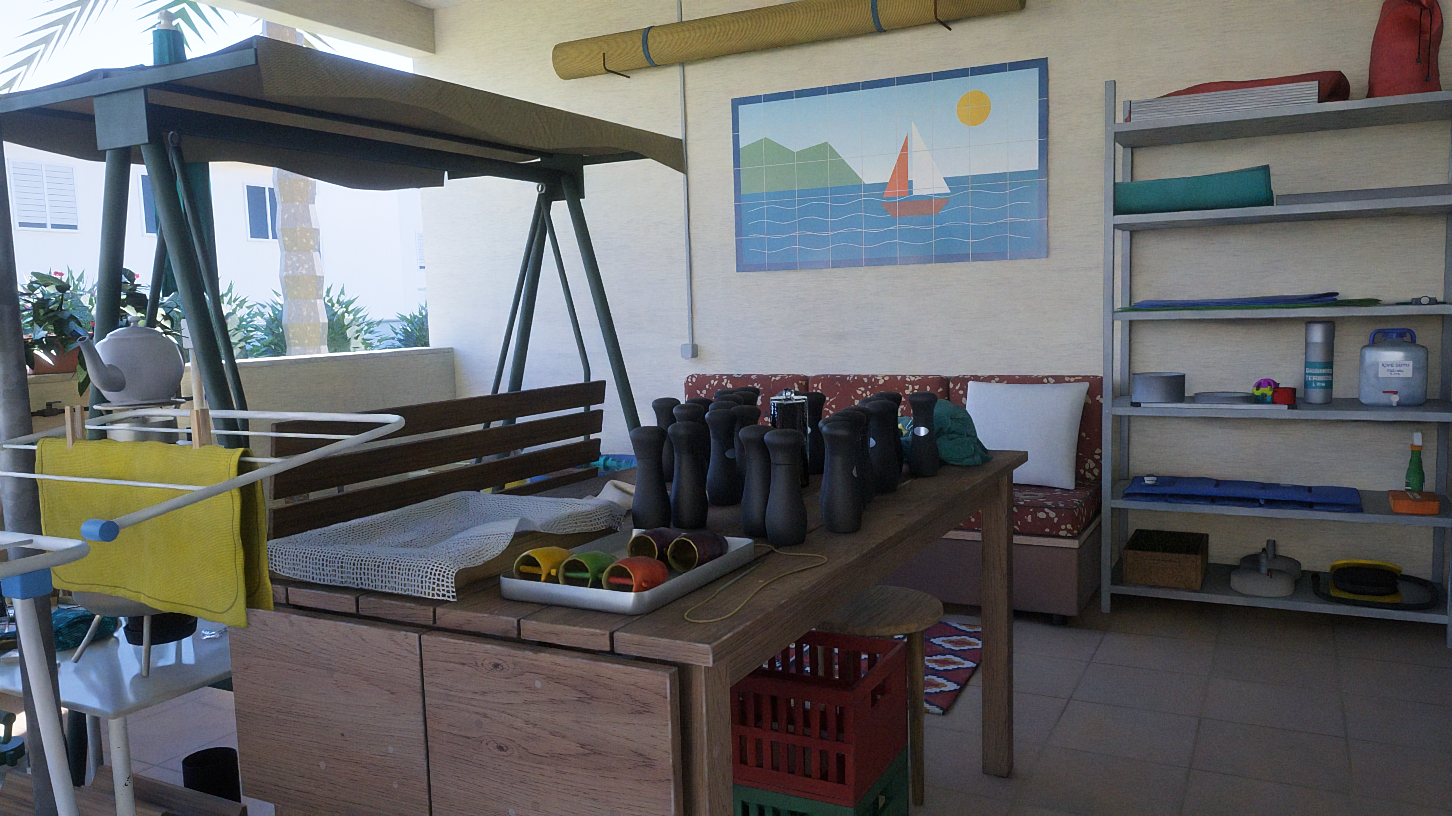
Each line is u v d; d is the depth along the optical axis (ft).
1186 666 10.274
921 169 13.981
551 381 17.178
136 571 3.807
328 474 6.570
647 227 16.030
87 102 6.578
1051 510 11.367
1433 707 9.100
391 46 16.900
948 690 9.759
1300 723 8.847
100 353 4.942
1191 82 12.421
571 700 3.802
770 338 15.291
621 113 16.019
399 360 16.973
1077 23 12.923
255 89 6.404
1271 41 12.002
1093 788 7.792
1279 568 11.920
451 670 4.056
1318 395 11.462
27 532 4.339
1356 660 10.301
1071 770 8.098
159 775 8.490
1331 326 11.374
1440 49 11.293
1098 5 12.792
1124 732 8.771
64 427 4.328
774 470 5.049
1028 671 10.264
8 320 4.253
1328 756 8.209
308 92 5.549
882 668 6.457
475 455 7.771
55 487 3.948
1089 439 12.939
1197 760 8.206
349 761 4.377
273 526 6.270
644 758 3.681
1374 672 9.966
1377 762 8.080
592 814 3.815
